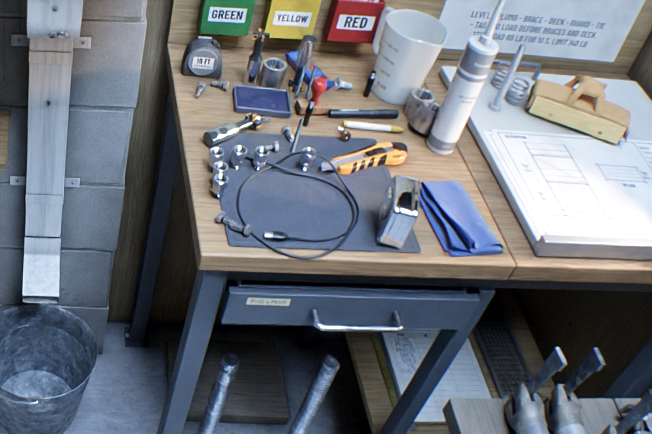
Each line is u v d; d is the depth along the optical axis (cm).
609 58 158.8
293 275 130.3
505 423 136.3
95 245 192.5
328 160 132.3
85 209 184.5
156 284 217.2
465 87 130.3
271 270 124.0
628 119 137.4
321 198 130.9
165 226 193.4
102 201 182.6
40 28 118.1
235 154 132.9
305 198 130.8
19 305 202.0
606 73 161.2
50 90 155.4
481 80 129.0
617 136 138.1
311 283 139.2
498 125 143.2
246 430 206.2
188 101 148.8
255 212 128.2
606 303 167.5
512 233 126.6
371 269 123.2
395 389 179.2
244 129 143.4
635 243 120.5
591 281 123.8
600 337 168.9
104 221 186.9
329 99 150.5
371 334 190.1
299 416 180.0
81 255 195.0
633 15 151.4
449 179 135.5
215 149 133.4
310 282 138.1
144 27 151.4
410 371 182.1
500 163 135.6
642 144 140.7
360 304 130.9
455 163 138.5
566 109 140.8
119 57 156.2
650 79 154.7
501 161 135.8
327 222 127.0
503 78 154.1
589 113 139.2
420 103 143.7
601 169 135.1
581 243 120.4
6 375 212.7
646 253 121.4
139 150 185.6
